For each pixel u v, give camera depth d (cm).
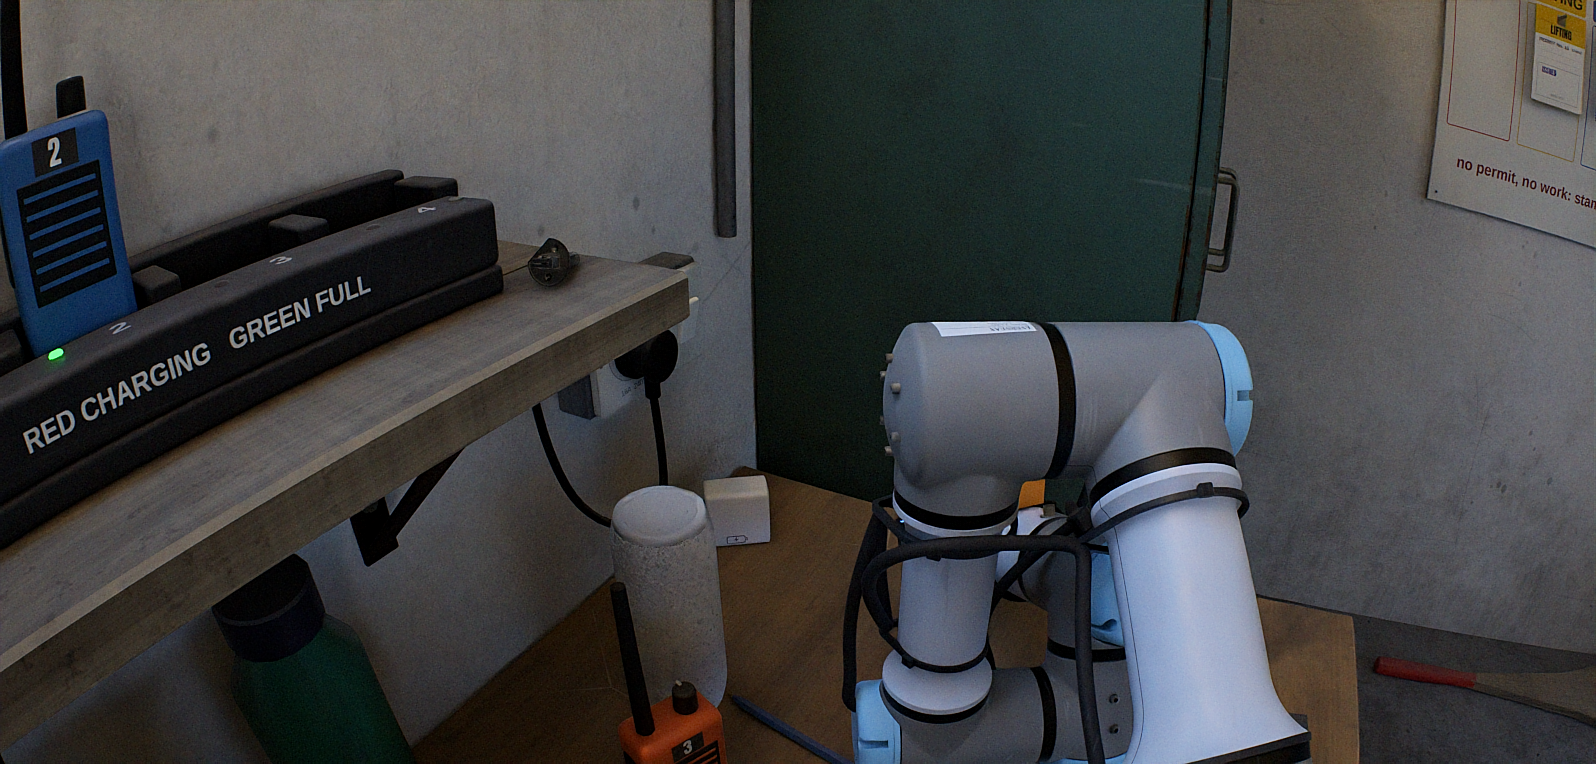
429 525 52.0
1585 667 129.9
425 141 45.9
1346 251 143.8
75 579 15.8
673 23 65.6
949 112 70.4
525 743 53.4
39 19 20.2
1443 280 134.6
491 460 57.0
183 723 33.0
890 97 72.3
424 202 38.6
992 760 43.5
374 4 39.4
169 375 22.7
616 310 37.5
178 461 22.6
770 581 73.3
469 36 46.8
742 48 75.9
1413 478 150.6
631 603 52.2
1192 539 31.8
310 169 38.5
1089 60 63.1
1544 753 111.2
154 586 17.5
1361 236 141.2
